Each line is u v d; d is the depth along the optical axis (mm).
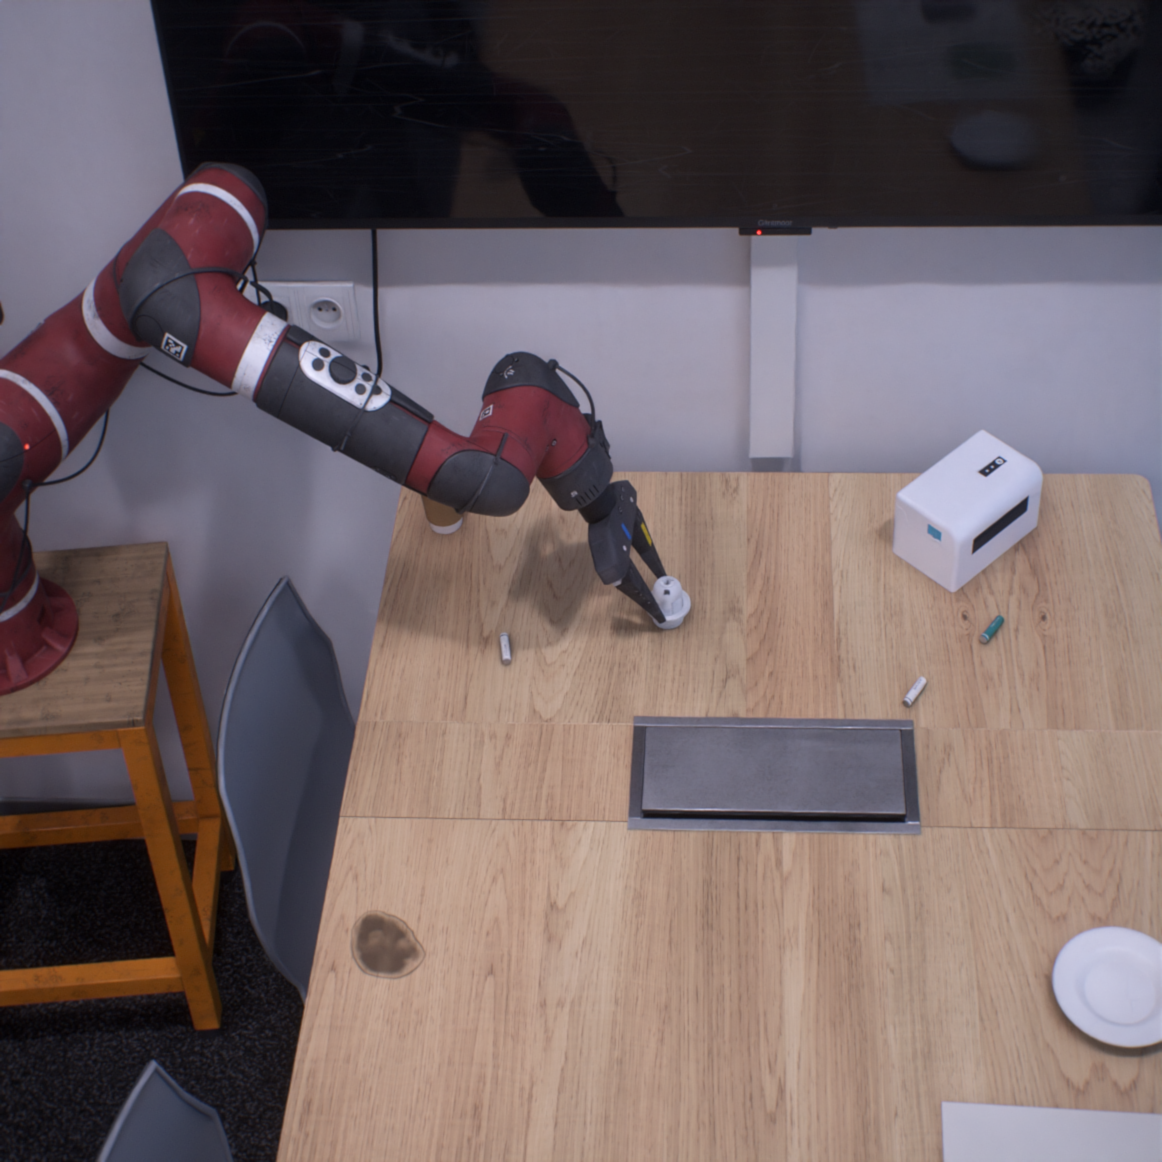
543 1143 2024
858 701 2421
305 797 2605
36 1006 3092
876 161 2398
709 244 2557
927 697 2420
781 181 2422
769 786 2333
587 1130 2032
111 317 2473
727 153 2403
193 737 3046
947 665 2455
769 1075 2067
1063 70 2311
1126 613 2503
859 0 2273
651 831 2296
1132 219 2426
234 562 2937
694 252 2566
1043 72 2314
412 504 2703
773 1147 2010
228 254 2251
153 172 2540
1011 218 2435
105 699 2649
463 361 2692
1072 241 2523
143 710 2633
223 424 2781
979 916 2194
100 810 3174
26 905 3229
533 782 2355
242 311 2211
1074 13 2266
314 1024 2135
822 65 2325
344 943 2206
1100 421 2691
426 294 2629
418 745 2403
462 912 2229
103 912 3212
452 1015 2135
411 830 2313
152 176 2544
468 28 2323
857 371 2664
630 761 2371
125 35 2425
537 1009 2136
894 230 2529
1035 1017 2102
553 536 2647
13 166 2547
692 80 2347
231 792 2336
